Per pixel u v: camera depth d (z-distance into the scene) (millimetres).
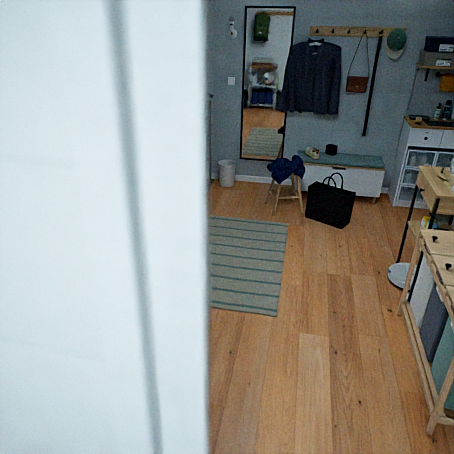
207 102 469
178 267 552
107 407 665
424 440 2118
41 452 768
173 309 588
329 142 4670
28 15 403
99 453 731
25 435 752
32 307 593
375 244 3800
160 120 463
